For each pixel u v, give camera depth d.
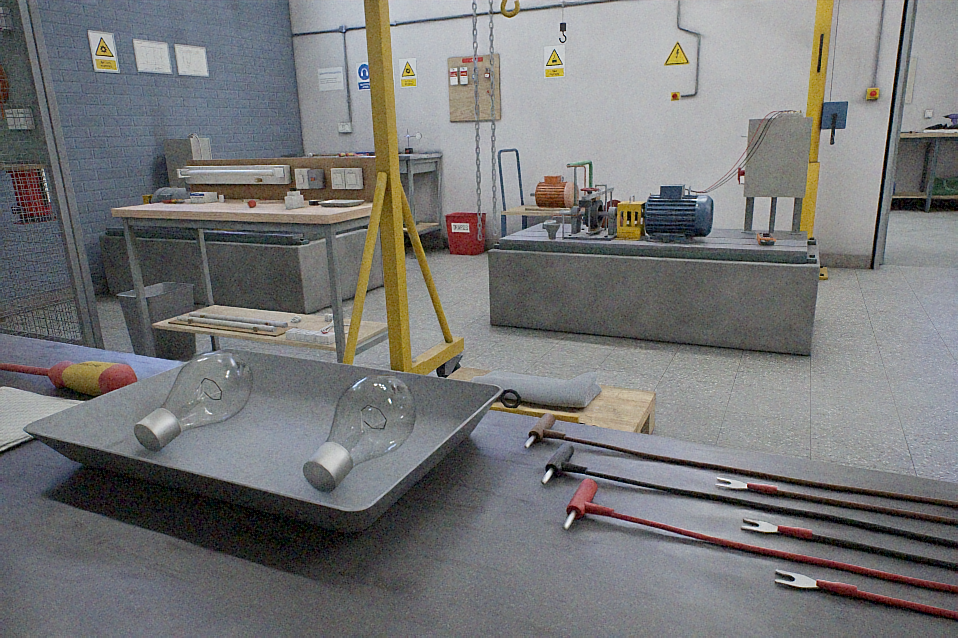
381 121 2.276
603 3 5.328
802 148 3.414
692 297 3.358
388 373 0.576
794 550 0.374
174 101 5.462
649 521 0.397
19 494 0.462
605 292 3.543
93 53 4.808
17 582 0.369
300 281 4.170
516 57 5.734
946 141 8.210
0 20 2.929
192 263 4.527
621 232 3.620
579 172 5.765
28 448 0.532
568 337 3.617
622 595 0.343
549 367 3.170
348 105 6.527
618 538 0.391
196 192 3.180
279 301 4.286
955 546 0.372
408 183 6.499
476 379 2.458
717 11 5.008
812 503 0.420
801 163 3.434
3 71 2.848
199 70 5.649
